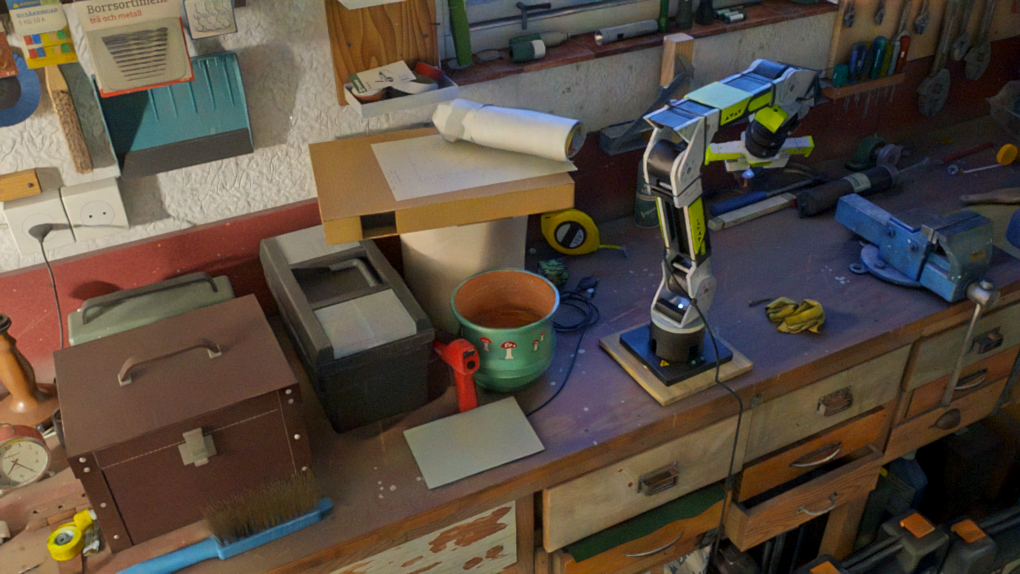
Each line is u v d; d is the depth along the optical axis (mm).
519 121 1402
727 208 1910
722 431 1498
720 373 1461
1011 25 2192
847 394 1635
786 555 1990
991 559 1900
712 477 1560
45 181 1360
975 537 1883
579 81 1717
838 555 2043
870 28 1972
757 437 1575
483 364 1405
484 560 1393
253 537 1188
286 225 1565
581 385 1465
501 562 1416
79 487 1297
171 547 1202
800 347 1535
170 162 1399
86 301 1383
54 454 1355
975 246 1570
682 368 1450
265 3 1373
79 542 1190
